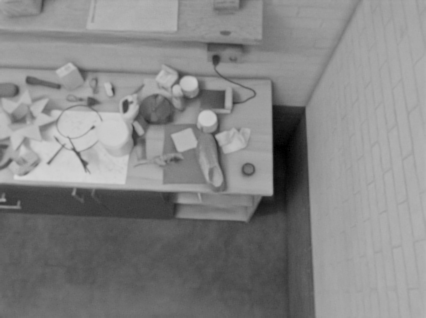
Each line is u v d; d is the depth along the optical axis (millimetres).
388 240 1097
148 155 1766
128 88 1890
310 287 1909
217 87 1899
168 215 2339
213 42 1677
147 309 2367
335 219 1573
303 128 2218
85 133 1792
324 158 1769
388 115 1133
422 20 967
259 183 1725
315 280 1826
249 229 2550
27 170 1701
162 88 1860
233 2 1303
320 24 1541
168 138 1796
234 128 1820
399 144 1058
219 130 1814
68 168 1737
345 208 1461
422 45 961
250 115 1846
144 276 2435
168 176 1730
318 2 1429
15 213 2568
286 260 2482
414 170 972
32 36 1692
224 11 1334
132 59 1824
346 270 1421
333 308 1547
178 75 1938
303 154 2188
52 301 2376
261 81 1914
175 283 2423
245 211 2493
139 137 1798
